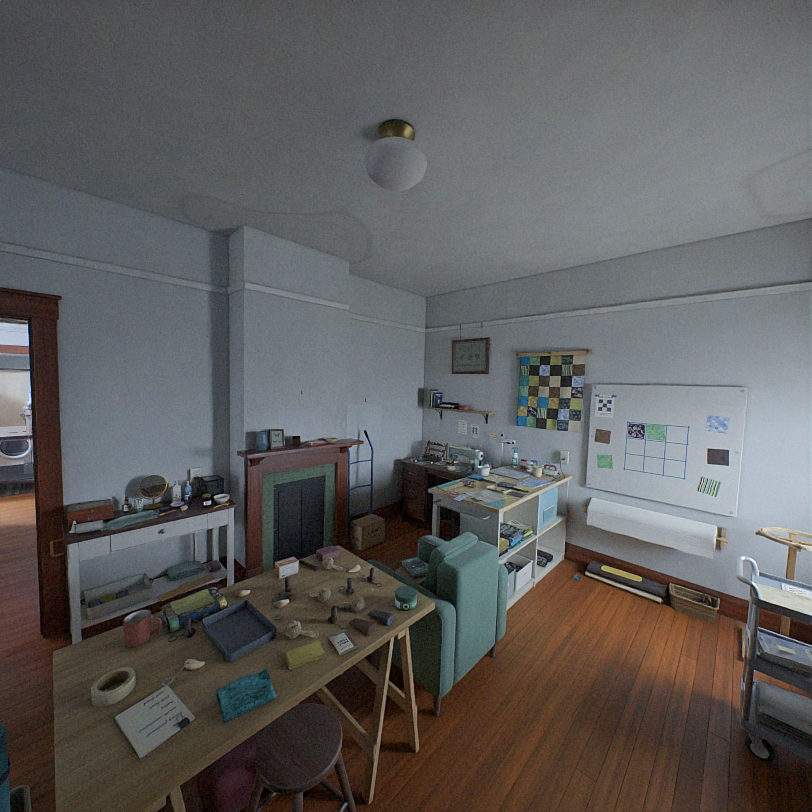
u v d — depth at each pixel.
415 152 1.550
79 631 2.072
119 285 2.419
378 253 3.185
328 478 3.372
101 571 2.449
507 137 1.662
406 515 4.551
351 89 1.415
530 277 3.692
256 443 2.748
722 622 2.598
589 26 1.144
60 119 1.625
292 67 1.323
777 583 1.770
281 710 1.041
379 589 1.641
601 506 3.072
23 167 2.011
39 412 2.169
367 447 4.129
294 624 1.312
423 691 1.943
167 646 1.257
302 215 2.498
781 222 2.408
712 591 2.728
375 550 3.572
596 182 2.003
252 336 2.777
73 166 1.988
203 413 2.848
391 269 3.619
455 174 1.964
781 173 1.875
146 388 2.566
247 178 2.059
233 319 2.875
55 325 2.195
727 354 2.641
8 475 5.058
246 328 2.740
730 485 2.626
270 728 1.262
